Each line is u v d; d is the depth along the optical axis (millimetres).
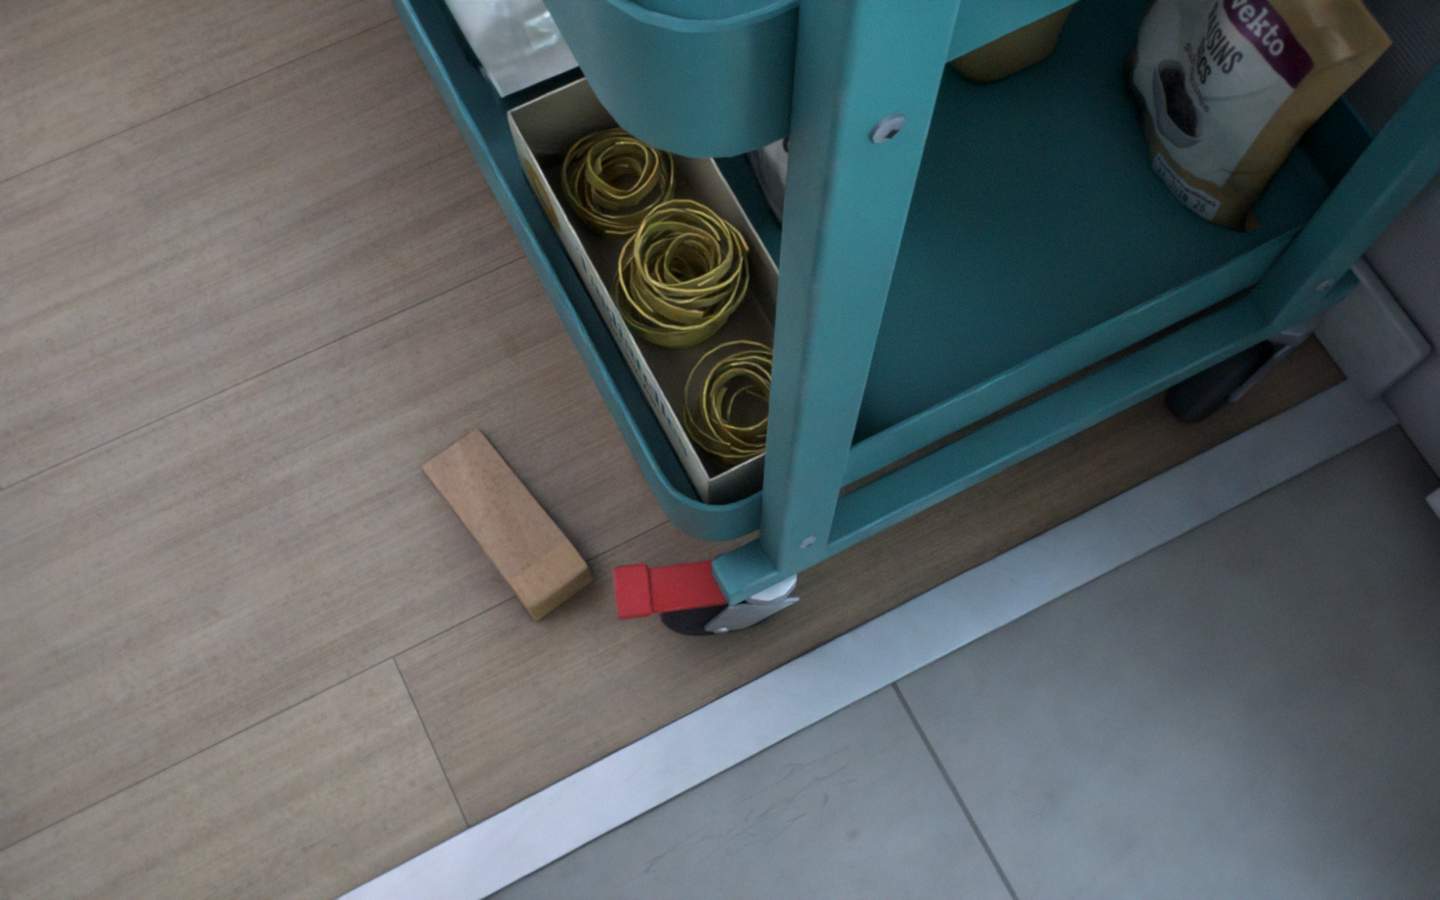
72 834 756
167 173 885
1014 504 811
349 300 856
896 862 748
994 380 646
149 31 918
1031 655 783
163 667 784
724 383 701
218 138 893
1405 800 757
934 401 698
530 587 769
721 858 749
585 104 706
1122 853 749
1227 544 803
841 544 692
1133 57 731
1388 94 711
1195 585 795
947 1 288
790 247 390
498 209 876
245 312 854
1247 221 729
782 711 771
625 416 642
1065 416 707
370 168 885
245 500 815
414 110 899
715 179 682
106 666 785
